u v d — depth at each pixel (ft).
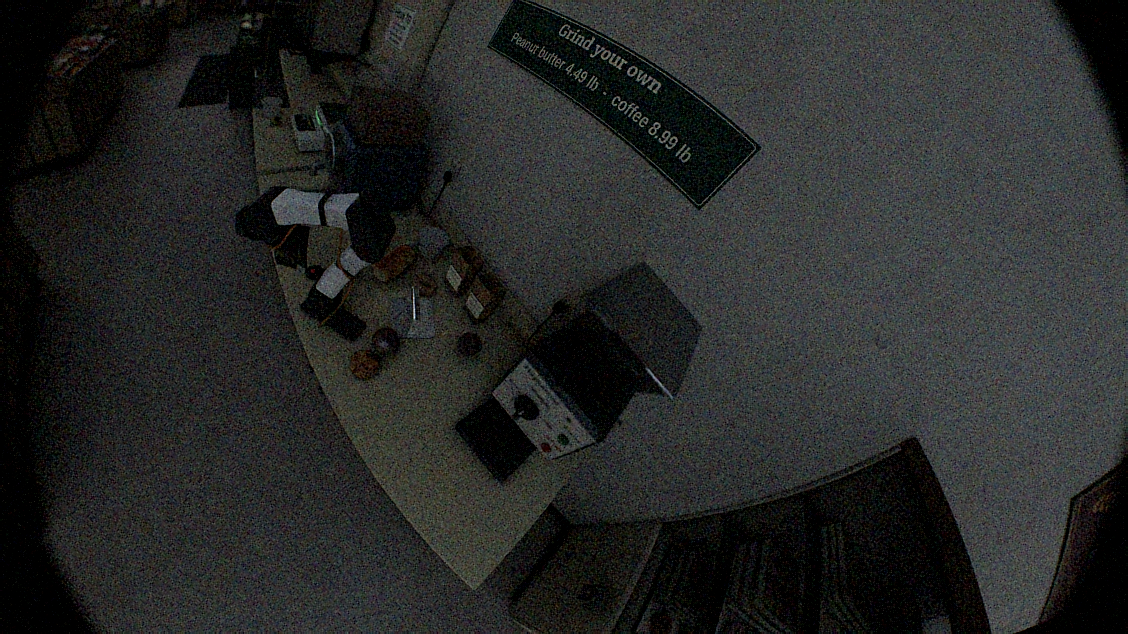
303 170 2.731
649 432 2.842
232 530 1.696
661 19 1.480
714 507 2.669
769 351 1.928
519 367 1.524
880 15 0.656
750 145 1.547
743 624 1.572
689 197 1.911
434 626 2.511
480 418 2.362
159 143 2.592
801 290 1.671
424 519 1.657
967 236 0.813
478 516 1.892
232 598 1.128
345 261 1.618
